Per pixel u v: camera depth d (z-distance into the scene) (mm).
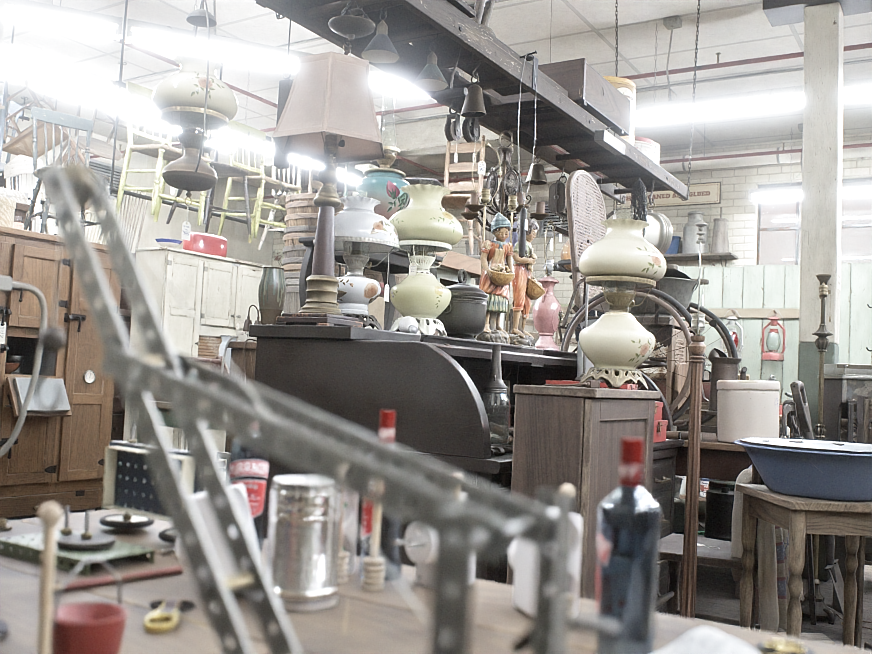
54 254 4969
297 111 2394
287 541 684
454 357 2837
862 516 2104
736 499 2575
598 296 3600
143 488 943
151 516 913
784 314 6322
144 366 374
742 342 6394
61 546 807
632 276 2226
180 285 6177
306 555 683
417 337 2540
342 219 2545
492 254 3184
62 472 5027
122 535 937
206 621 639
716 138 8445
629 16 5747
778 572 2514
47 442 4943
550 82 3526
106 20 4700
